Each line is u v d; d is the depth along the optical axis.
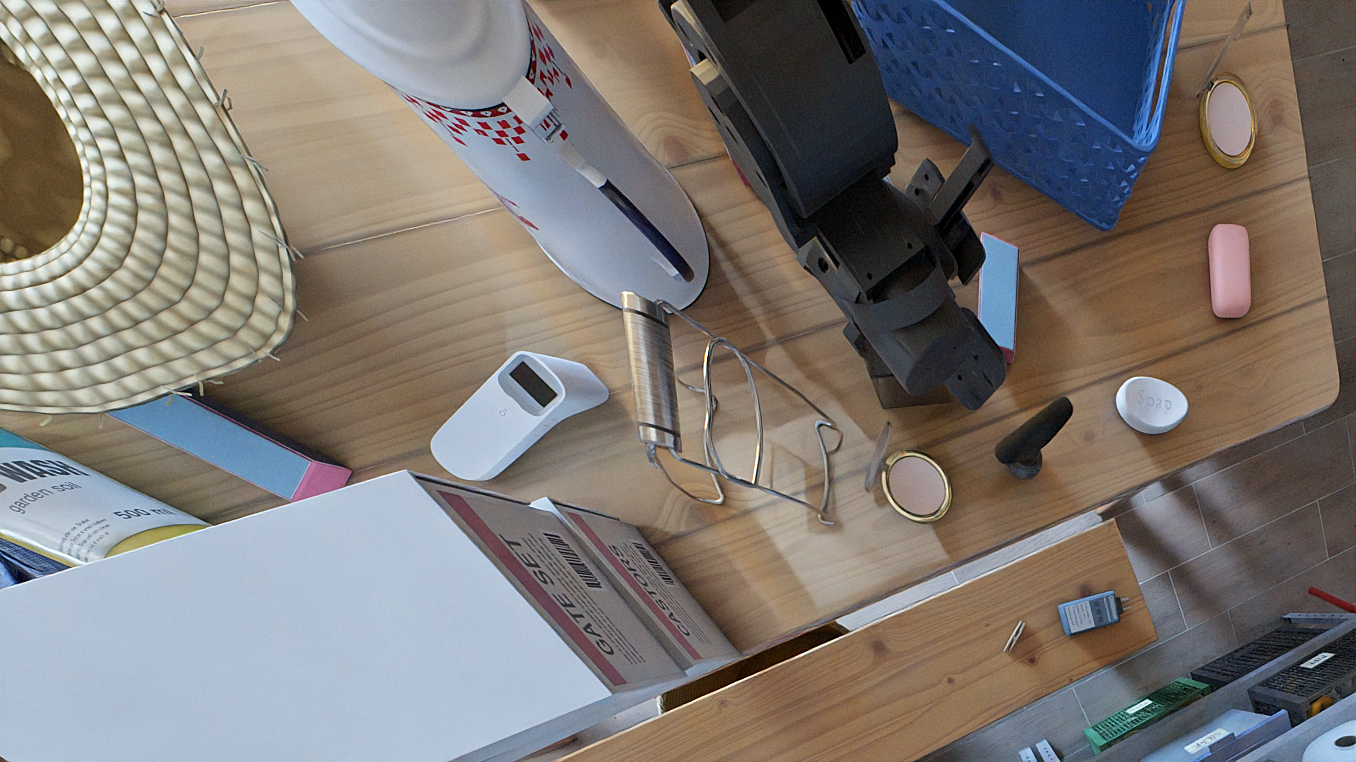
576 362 0.421
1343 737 0.860
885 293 0.273
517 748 0.414
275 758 0.290
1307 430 1.464
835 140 0.213
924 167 0.325
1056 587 0.948
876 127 0.219
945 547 0.565
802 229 0.248
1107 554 0.963
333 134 0.348
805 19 0.190
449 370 0.398
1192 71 0.512
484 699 0.315
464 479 0.419
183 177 0.288
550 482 0.438
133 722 0.267
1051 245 0.514
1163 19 0.450
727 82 0.193
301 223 0.354
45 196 0.317
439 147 0.365
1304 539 1.574
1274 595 1.598
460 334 0.395
